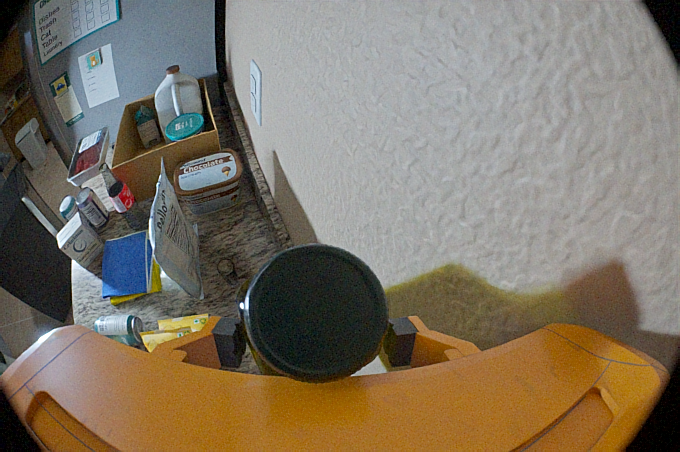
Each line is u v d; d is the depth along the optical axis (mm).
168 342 67
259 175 533
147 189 528
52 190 1294
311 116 230
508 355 51
